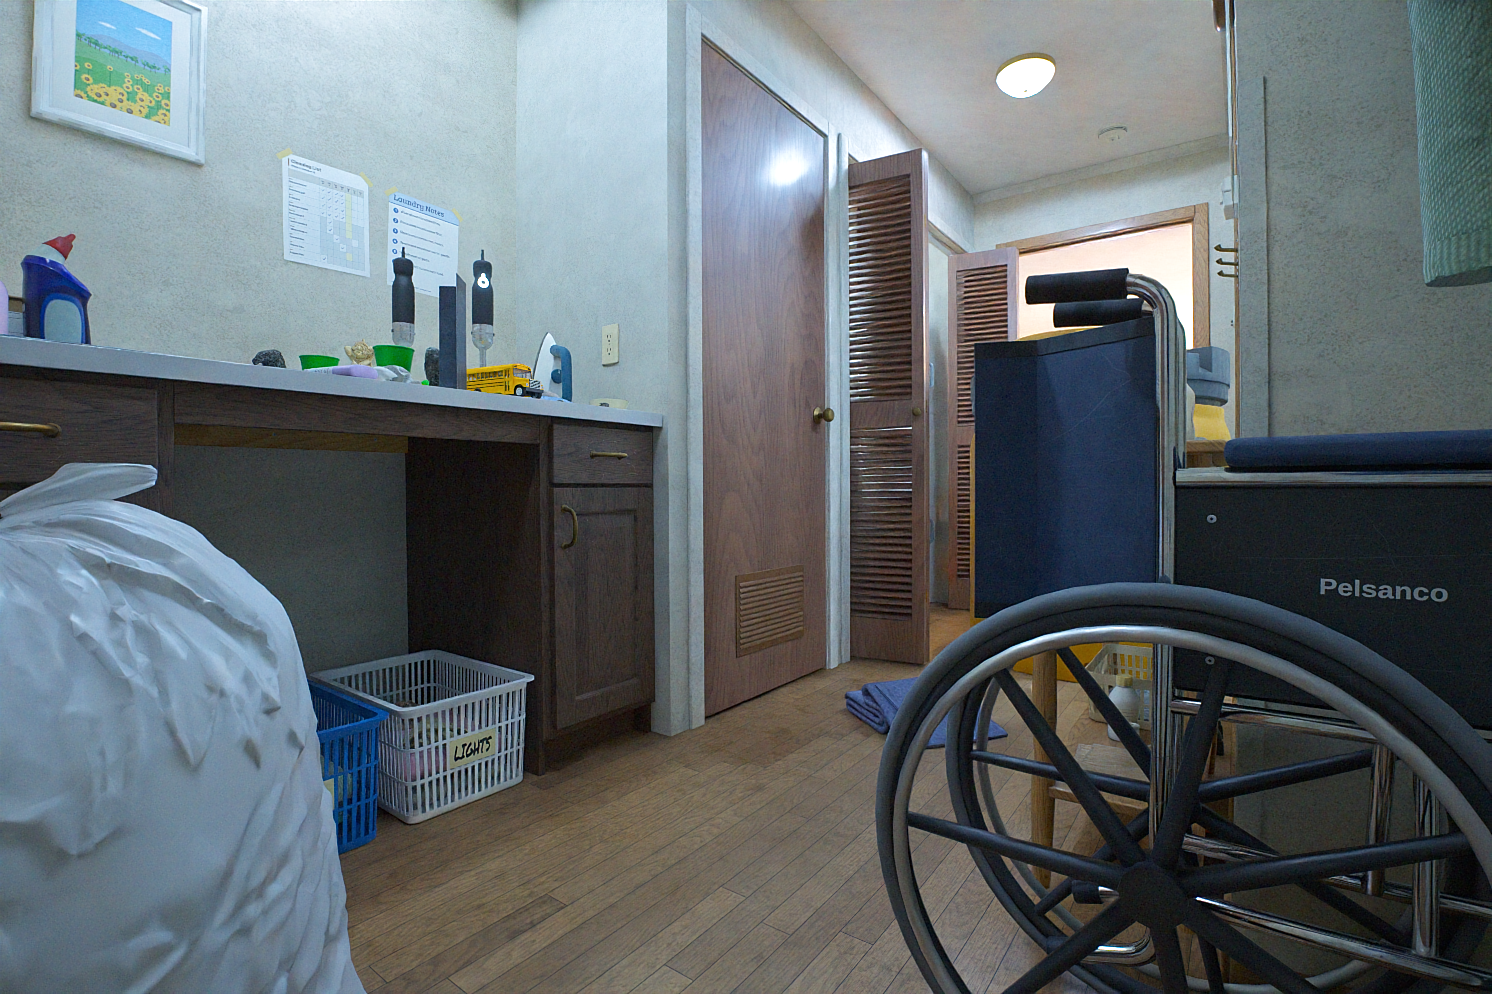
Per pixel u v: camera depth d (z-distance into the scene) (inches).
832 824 54.41
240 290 64.31
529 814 56.15
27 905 14.77
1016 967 37.57
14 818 14.95
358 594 73.51
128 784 16.81
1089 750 49.95
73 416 36.47
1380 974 30.31
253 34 64.58
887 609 104.62
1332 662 21.96
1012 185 148.62
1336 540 23.55
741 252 84.10
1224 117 119.90
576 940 40.19
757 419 87.04
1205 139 127.32
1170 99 114.59
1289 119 31.95
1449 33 25.28
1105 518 29.25
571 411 63.97
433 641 74.56
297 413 46.41
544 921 41.99
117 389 38.01
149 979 16.22
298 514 68.68
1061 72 107.50
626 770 65.15
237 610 21.36
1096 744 51.04
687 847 50.97
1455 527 21.68
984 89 112.52
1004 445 32.45
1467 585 21.52
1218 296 128.05
